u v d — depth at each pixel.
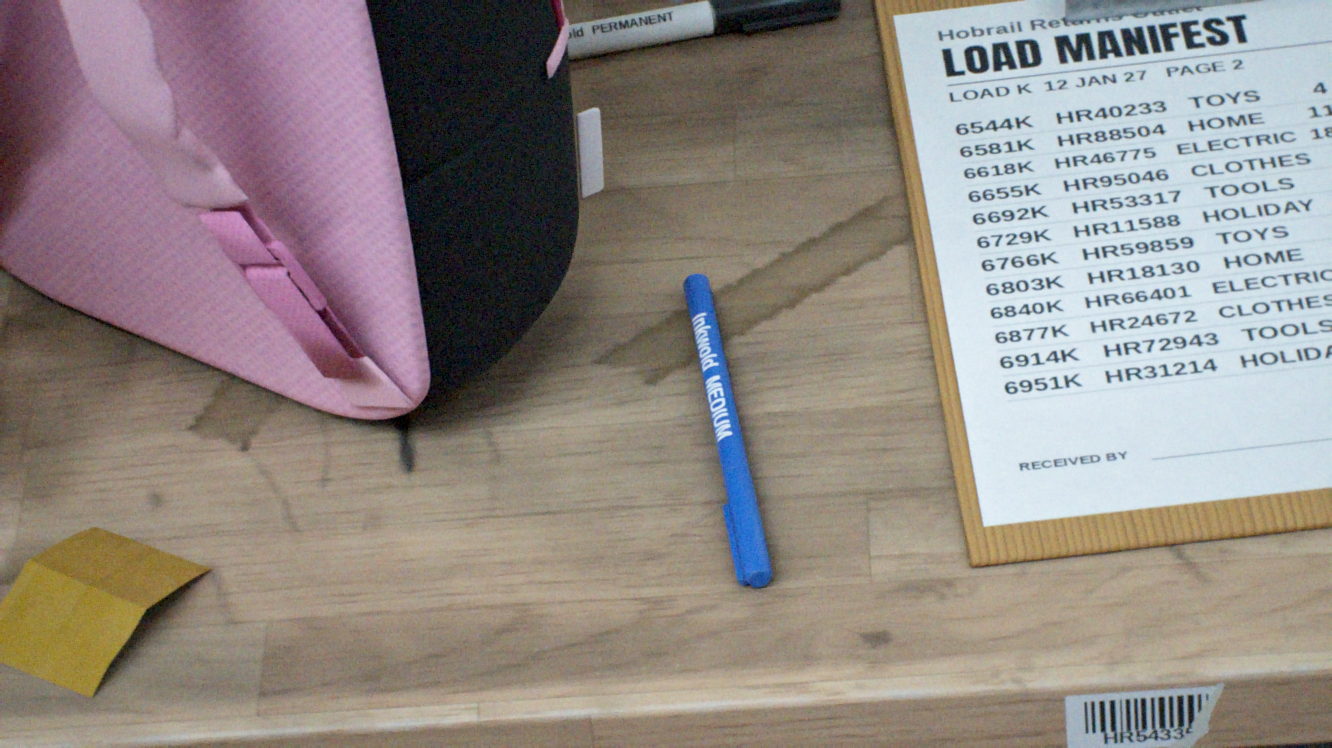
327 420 1.367
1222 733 1.256
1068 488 1.302
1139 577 1.274
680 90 1.487
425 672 1.272
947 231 1.406
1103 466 1.309
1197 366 1.341
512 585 1.298
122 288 1.385
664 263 1.413
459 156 1.274
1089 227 1.400
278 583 1.309
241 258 1.290
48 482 1.357
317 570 1.312
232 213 1.272
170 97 1.232
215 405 1.378
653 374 1.369
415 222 1.275
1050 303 1.372
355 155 1.259
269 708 1.267
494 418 1.360
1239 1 1.488
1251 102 1.444
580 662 1.269
